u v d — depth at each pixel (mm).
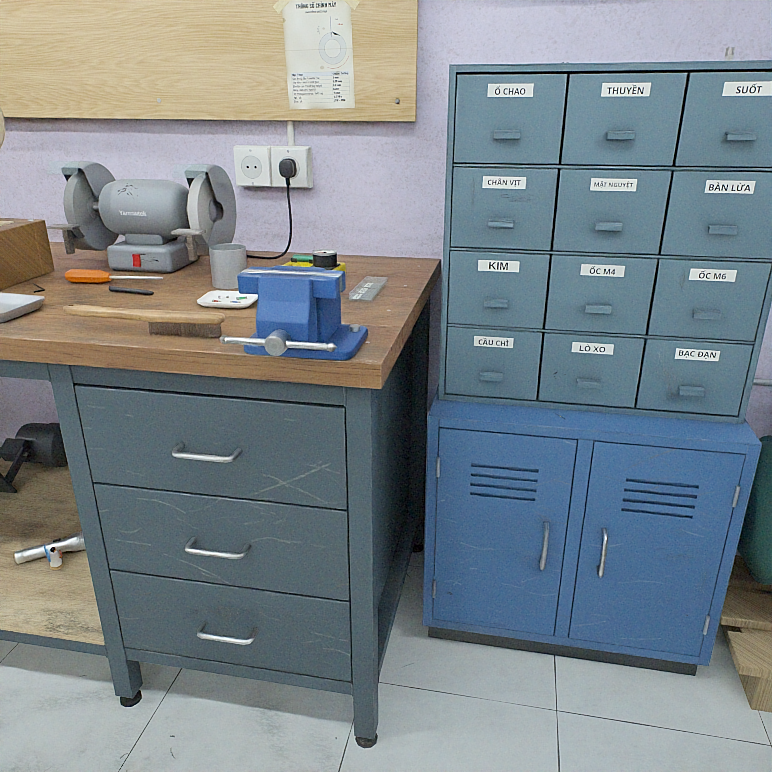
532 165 1193
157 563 1238
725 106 1102
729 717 1384
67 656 1533
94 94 1583
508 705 1408
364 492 1092
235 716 1384
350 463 1076
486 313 1309
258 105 1521
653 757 1300
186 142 1621
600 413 1340
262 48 1473
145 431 1130
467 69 1154
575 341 1296
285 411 1063
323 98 1487
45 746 1323
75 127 1660
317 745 1322
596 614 1430
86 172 1456
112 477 1181
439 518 1414
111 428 1141
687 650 1421
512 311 1298
